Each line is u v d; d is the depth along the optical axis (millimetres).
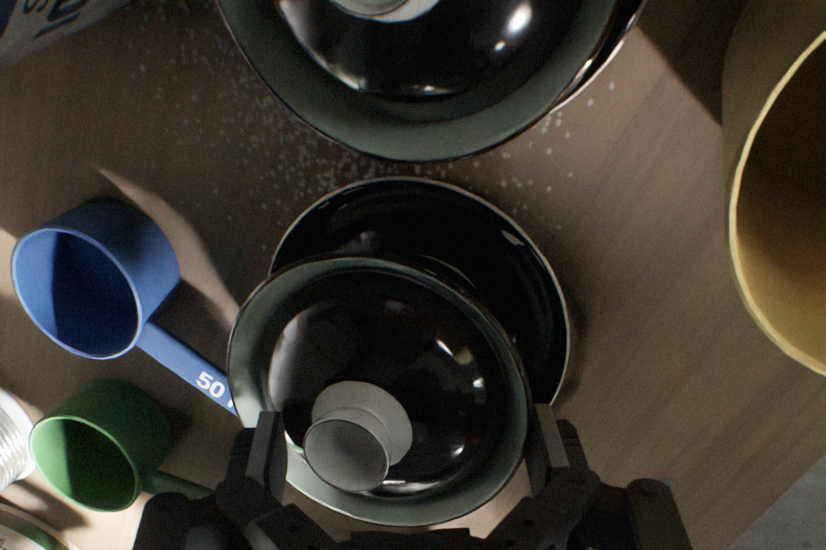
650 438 325
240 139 294
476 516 373
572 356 312
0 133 318
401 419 247
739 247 172
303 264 238
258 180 302
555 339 287
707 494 334
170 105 294
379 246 294
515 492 359
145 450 366
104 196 323
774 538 1369
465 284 256
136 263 304
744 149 151
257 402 280
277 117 286
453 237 285
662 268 284
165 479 363
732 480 327
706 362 300
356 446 251
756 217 213
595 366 313
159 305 322
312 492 293
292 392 254
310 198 301
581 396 322
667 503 217
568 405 326
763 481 324
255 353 270
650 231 277
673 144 259
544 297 280
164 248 321
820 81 236
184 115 294
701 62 244
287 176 298
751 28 197
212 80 284
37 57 295
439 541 208
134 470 359
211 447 389
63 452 387
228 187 307
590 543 231
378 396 244
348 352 240
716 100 249
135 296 303
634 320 298
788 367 293
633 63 249
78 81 297
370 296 238
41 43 222
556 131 266
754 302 168
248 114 288
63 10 212
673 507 216
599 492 230
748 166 240
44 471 377
